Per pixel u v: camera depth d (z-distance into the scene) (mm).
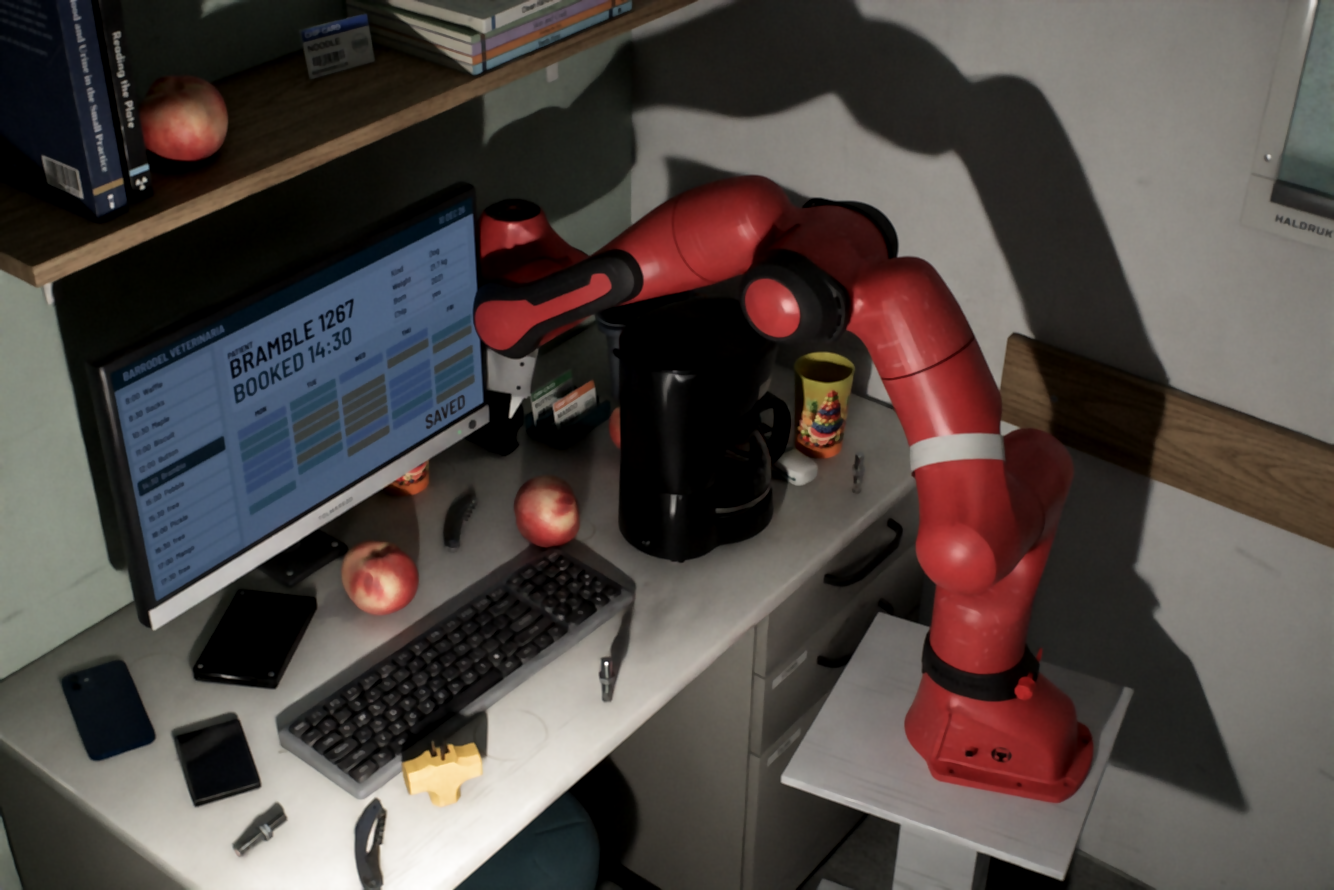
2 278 1734
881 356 1795
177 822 1741
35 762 1812
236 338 1780
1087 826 2555
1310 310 1967
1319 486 2038
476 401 2151
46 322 1797
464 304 2062
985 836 1913
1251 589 2186
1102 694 2112
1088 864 2581
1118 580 2314
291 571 2064
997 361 2279
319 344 1884
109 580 2000
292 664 1946
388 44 1940
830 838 2590
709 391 1962
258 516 1905
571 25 1978
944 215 2229
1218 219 1989
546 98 2327
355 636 1988
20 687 1908
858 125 2251
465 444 2325
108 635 1984
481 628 1975
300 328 1851
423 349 2031
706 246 1861
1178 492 2191
